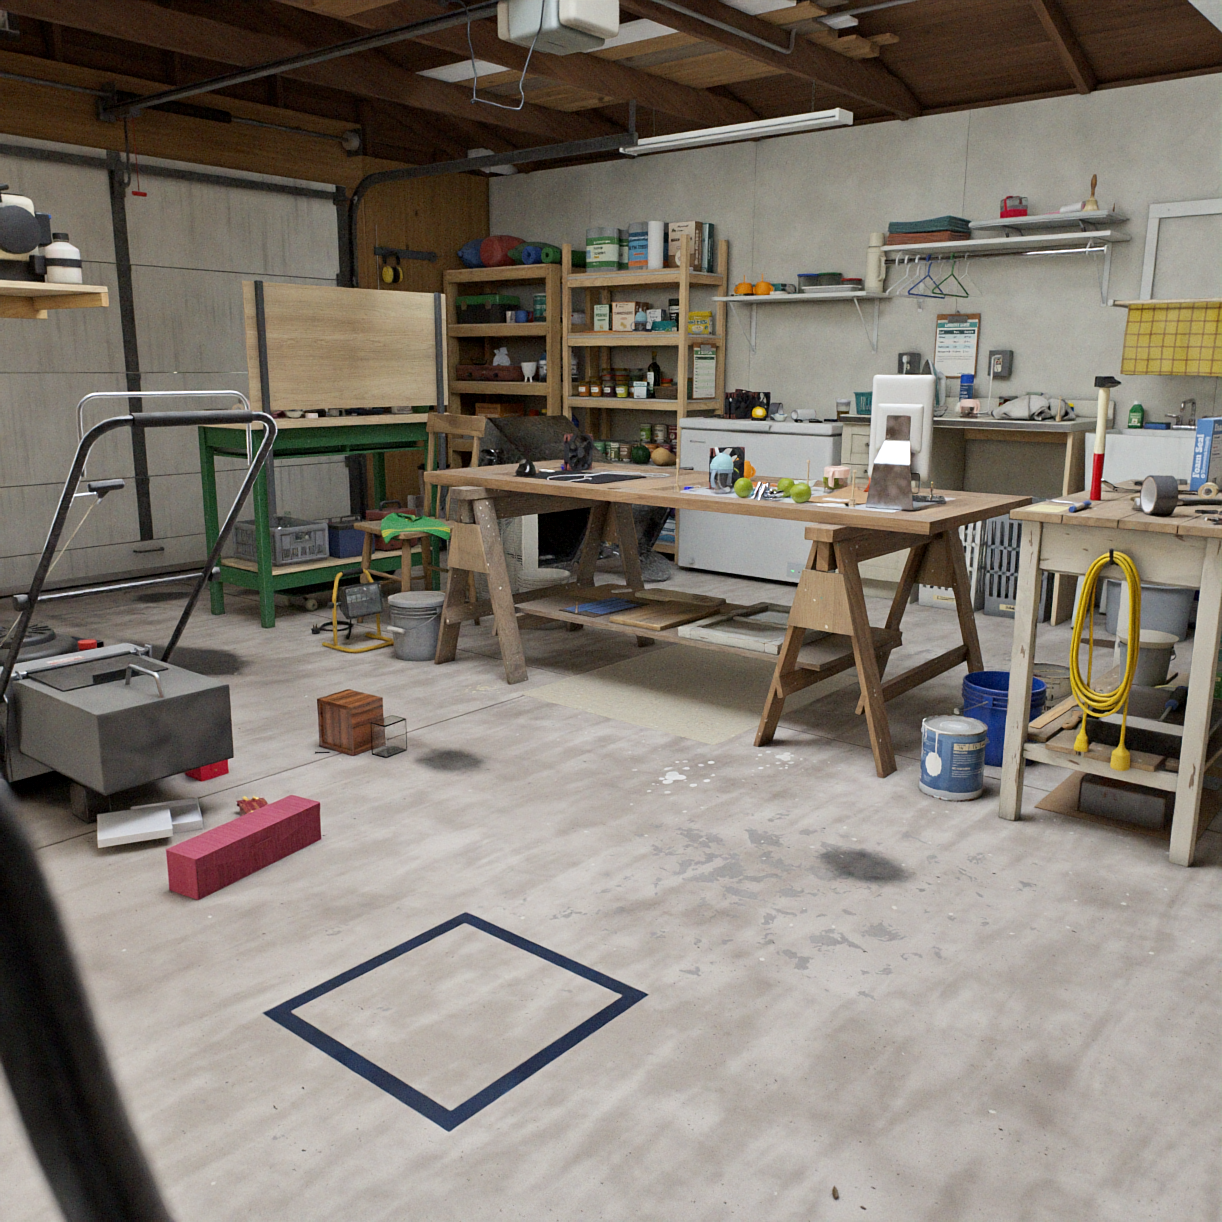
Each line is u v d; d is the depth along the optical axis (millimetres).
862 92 5209
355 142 6569
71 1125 238
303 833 2691
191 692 2786
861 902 2442
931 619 5149
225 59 4661
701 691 3997
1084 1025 1997
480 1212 1551
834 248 6033
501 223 7542
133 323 5781
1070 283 5300
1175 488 2595
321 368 4870
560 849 2697
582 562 4756
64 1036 233
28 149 5259
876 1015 2021
